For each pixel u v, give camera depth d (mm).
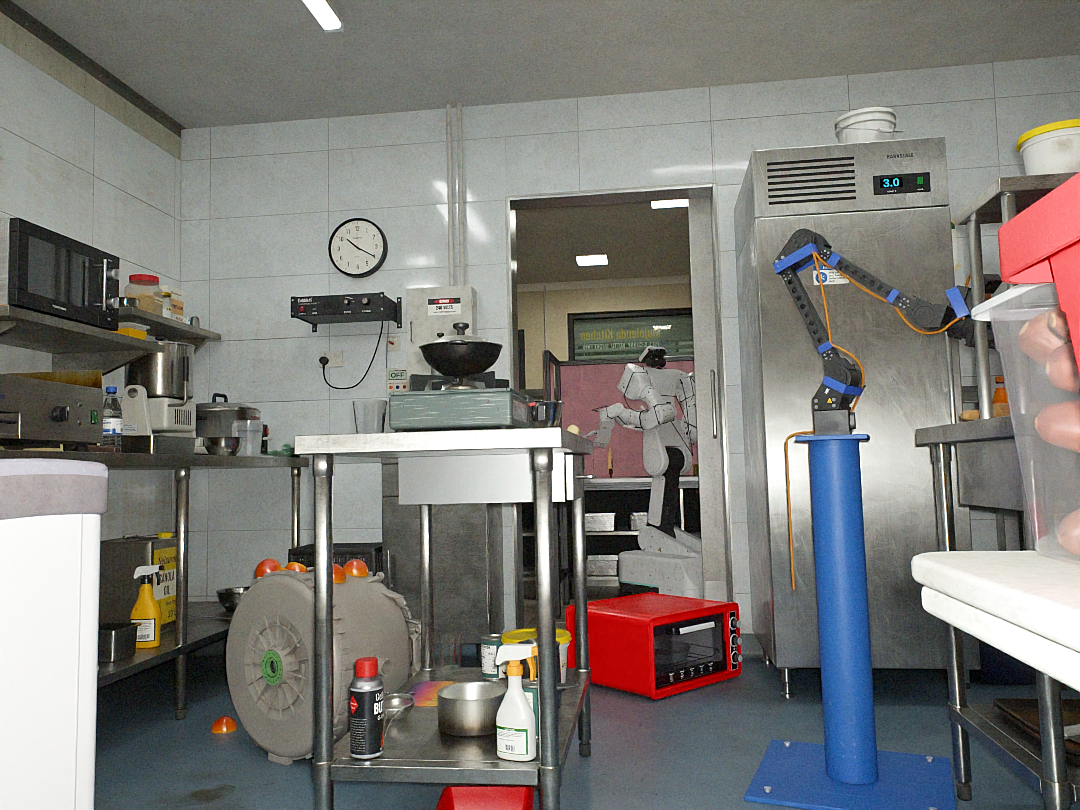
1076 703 2015
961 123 3711
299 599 2431
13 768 680
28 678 698
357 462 3956
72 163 3401
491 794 2019
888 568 2908
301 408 4013
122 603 3095
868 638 2204
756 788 2141
